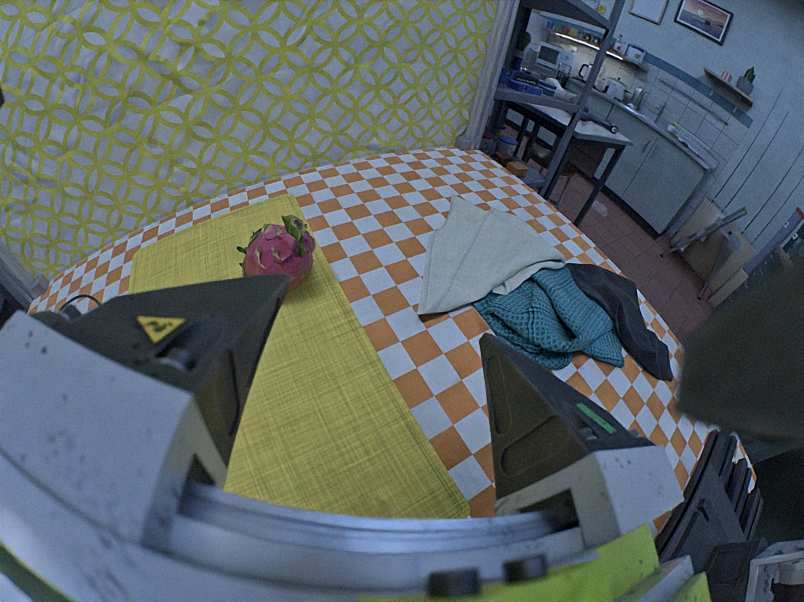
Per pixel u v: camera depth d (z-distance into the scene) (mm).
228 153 375
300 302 316
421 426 257
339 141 474
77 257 296
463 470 237
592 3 443
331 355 285
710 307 1583
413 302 338
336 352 288
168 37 181
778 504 282
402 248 388
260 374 262
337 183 467
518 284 340
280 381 261
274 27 255
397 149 554
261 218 393
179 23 175
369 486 218
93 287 284
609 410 282
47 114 122
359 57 357
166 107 256
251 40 254
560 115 1010
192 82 254
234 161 393
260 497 197
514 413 80
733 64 743
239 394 57
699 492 176
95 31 100
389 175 499
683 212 1870
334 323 307
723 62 816
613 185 2081
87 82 143
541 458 65
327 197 440
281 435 232
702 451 246
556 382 86
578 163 1561
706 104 1191
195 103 281
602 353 313
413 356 299
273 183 454
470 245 406
